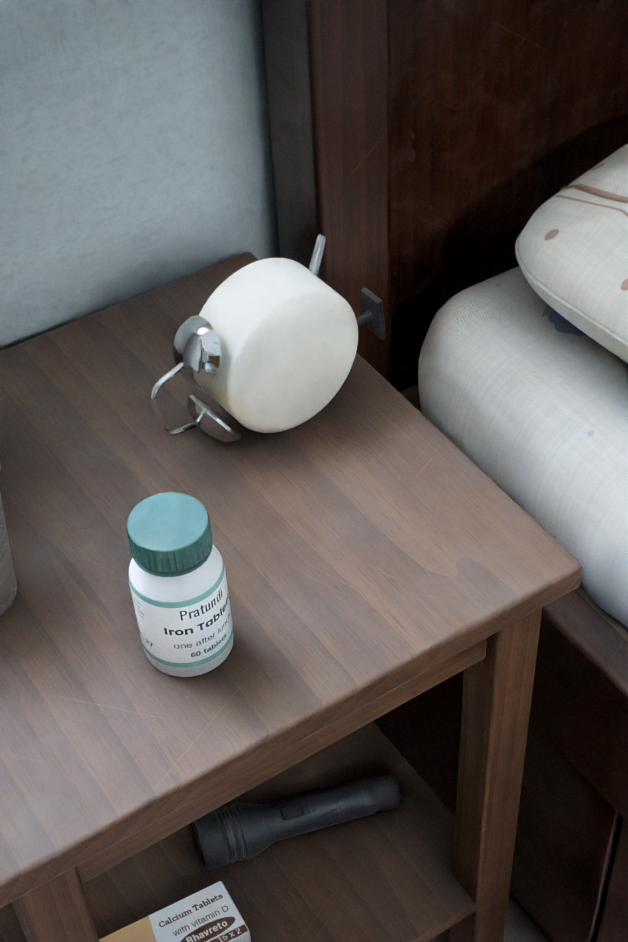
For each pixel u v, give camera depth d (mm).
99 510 863
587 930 1162
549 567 828
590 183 975
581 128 1104
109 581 825
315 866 1122
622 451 943
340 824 1146
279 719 760
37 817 722
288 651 790
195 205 1001
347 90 920
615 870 1067
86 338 969
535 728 1075
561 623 964
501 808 1013
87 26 869
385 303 1067
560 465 963
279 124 962
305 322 845
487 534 845
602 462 945
